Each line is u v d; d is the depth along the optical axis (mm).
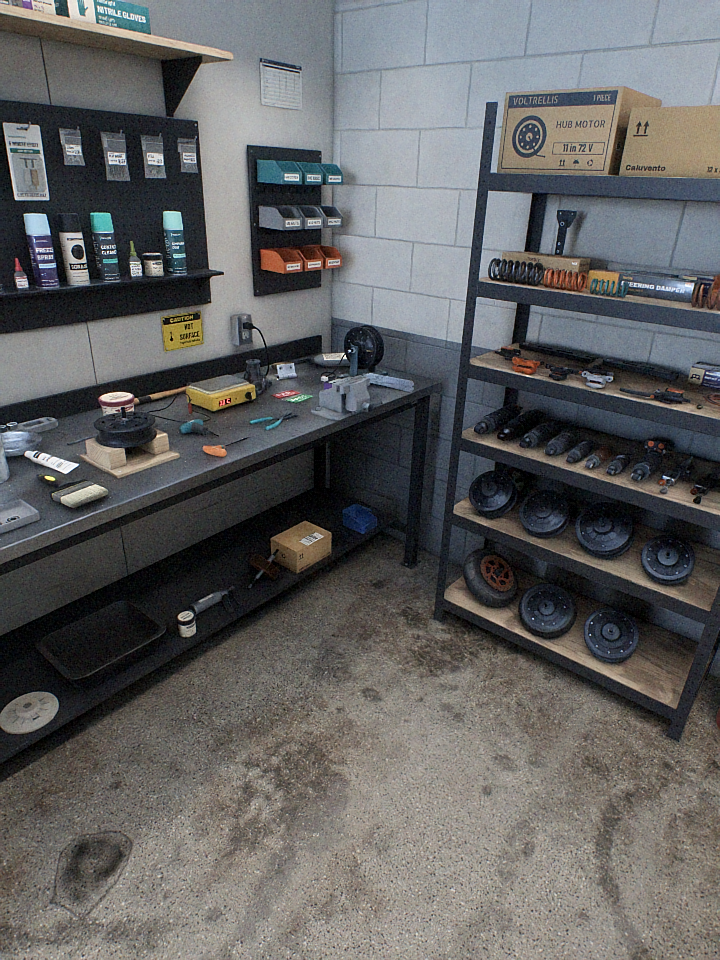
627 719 2157
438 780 1912
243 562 2580
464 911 1571
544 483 2554
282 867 1656
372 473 3157
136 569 2542
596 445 2205
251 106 2303
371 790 1873
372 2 2350
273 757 1968
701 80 1802
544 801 1859
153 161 1996
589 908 1588
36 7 1524
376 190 2606
